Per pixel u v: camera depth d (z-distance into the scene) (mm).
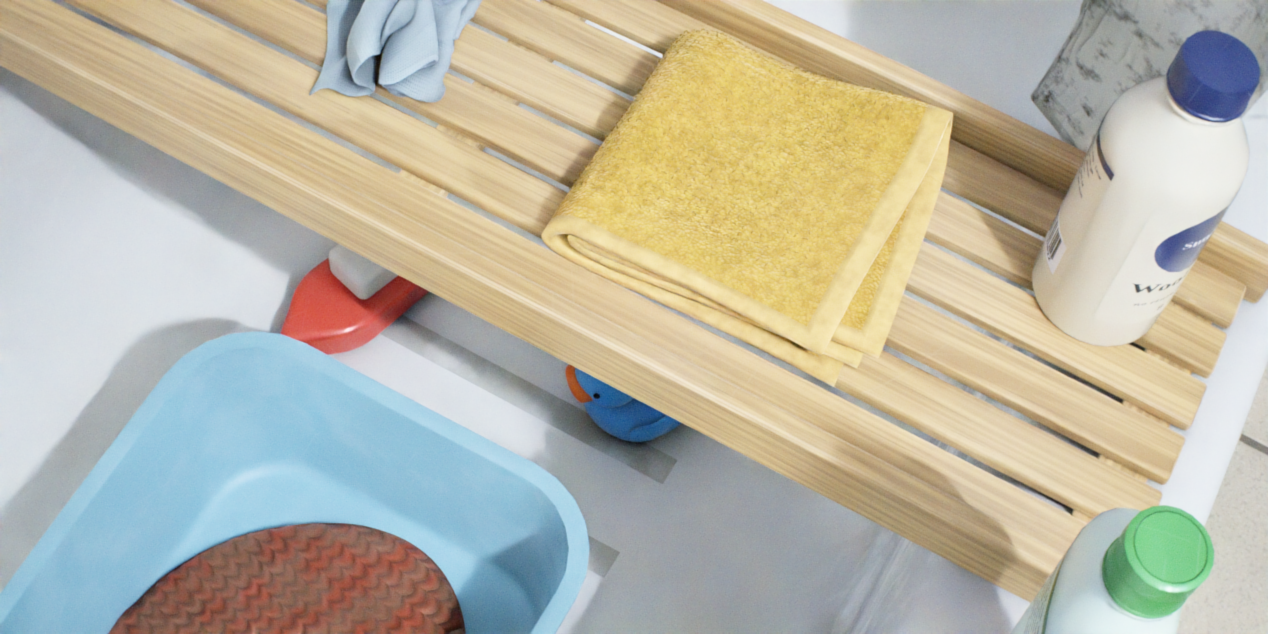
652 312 711
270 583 960
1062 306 706
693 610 984
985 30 1100
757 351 1079
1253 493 1127
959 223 747
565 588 858
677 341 704
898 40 1126
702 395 673
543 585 939
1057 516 674
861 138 741
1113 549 491
